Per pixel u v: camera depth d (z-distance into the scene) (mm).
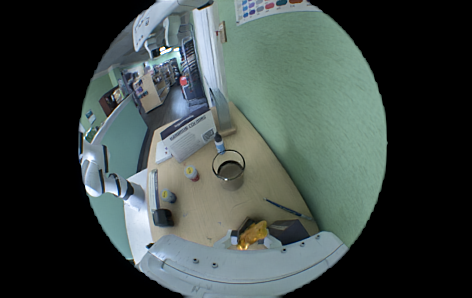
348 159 83
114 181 201
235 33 232
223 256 54
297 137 206
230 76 457
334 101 90
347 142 83
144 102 2469
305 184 208
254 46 201
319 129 139
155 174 285
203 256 51
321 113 124
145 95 2273
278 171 271
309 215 170
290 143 237
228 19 203
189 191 252
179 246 57
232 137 370
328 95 97
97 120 846
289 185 239
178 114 2305
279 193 231
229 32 257
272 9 68
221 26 256
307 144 180
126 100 1062
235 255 55
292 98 180
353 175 70
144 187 423
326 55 62
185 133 273
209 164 306
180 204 226
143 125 1755
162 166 308
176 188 257
